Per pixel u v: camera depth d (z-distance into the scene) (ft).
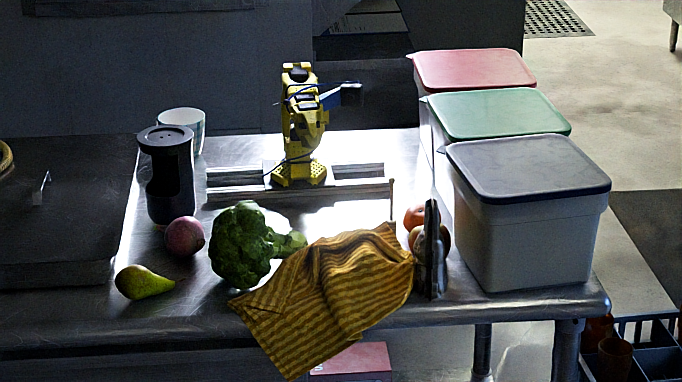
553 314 5.885
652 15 20.074
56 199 6.537
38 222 6.275
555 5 20.585
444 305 5.846
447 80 7.126
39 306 5.873
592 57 18.056
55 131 12.007
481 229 5.812
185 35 11.650
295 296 5.854
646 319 8.479
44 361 5.779
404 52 12.204
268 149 7.690
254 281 5.883
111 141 7.306
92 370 5.945
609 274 11.801
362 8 13.653
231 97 11.998
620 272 11.836
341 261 6.041
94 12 11.363
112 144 7.261
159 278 5.928
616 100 16.330
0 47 11.546
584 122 15.588
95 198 6.543
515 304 5.865
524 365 10.322
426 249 5.807
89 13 11.363
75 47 11.611
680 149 14.711
